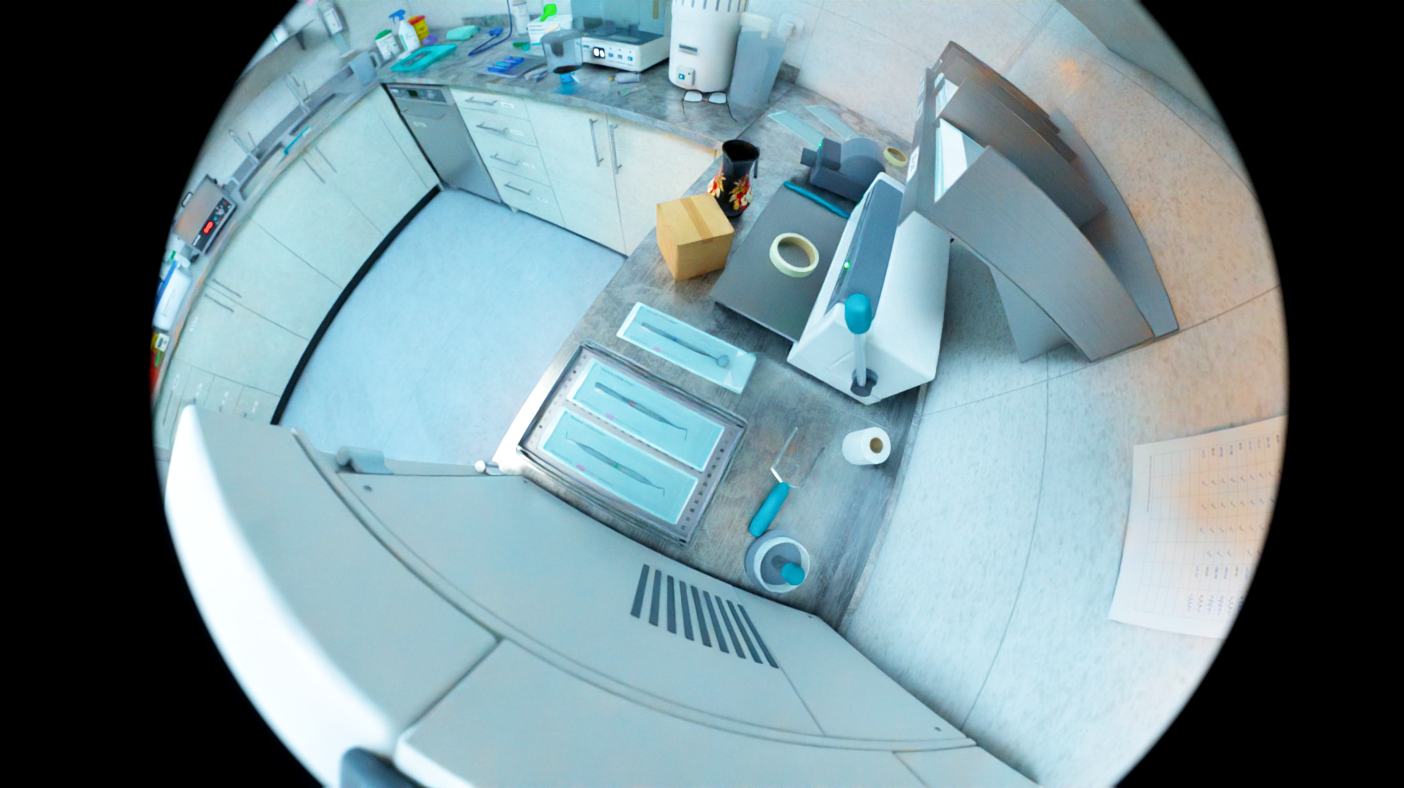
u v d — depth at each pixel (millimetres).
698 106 752
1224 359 73
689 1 503
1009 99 270
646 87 757
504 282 1437
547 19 736
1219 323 78
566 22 735
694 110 742
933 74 386
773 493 464
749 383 530
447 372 1263
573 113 791
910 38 587
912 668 243
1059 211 142
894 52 652
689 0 500
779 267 530
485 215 1534
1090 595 129
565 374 456
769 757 98
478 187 1364
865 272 406
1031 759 79
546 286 1467
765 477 489
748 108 785
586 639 147
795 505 483
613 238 1383
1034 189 143
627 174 977
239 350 597
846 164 620
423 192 1384
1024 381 305
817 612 436
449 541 157
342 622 54
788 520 475
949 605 257
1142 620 77
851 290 392
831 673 222
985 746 118
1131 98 143
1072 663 109
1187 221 104
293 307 870
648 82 769
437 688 62
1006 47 449
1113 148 196
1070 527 178
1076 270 165
